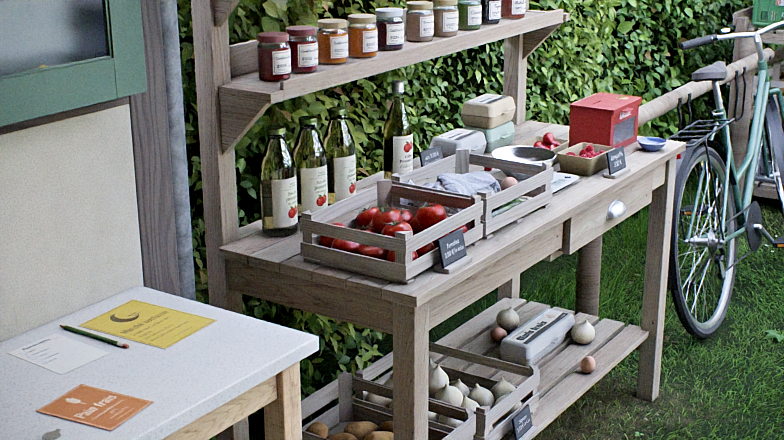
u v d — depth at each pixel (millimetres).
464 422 2746
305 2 3134
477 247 2553
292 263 2462
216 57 2452
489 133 3300
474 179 2763
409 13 3002
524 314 3725
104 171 2192
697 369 3880
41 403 1824
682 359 3956
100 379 1905
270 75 2509
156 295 2259
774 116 4684
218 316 2157
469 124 3324
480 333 3607
